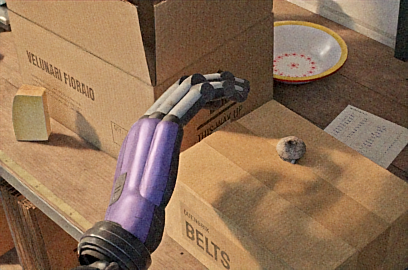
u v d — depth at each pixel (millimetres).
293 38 1673
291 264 1026
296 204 1111
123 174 993
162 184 945
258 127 1247
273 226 1081
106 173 1405
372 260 1085
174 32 1193
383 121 1479
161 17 1152
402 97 1537
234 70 1369
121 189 978
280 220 1089
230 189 1142
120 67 1261
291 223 1083
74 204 1347
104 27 1220
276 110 1279
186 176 1167
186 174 1171
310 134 1228
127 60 1230
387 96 1541
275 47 1667
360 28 1724
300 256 1036
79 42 1311
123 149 1042
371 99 1536
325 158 1183
